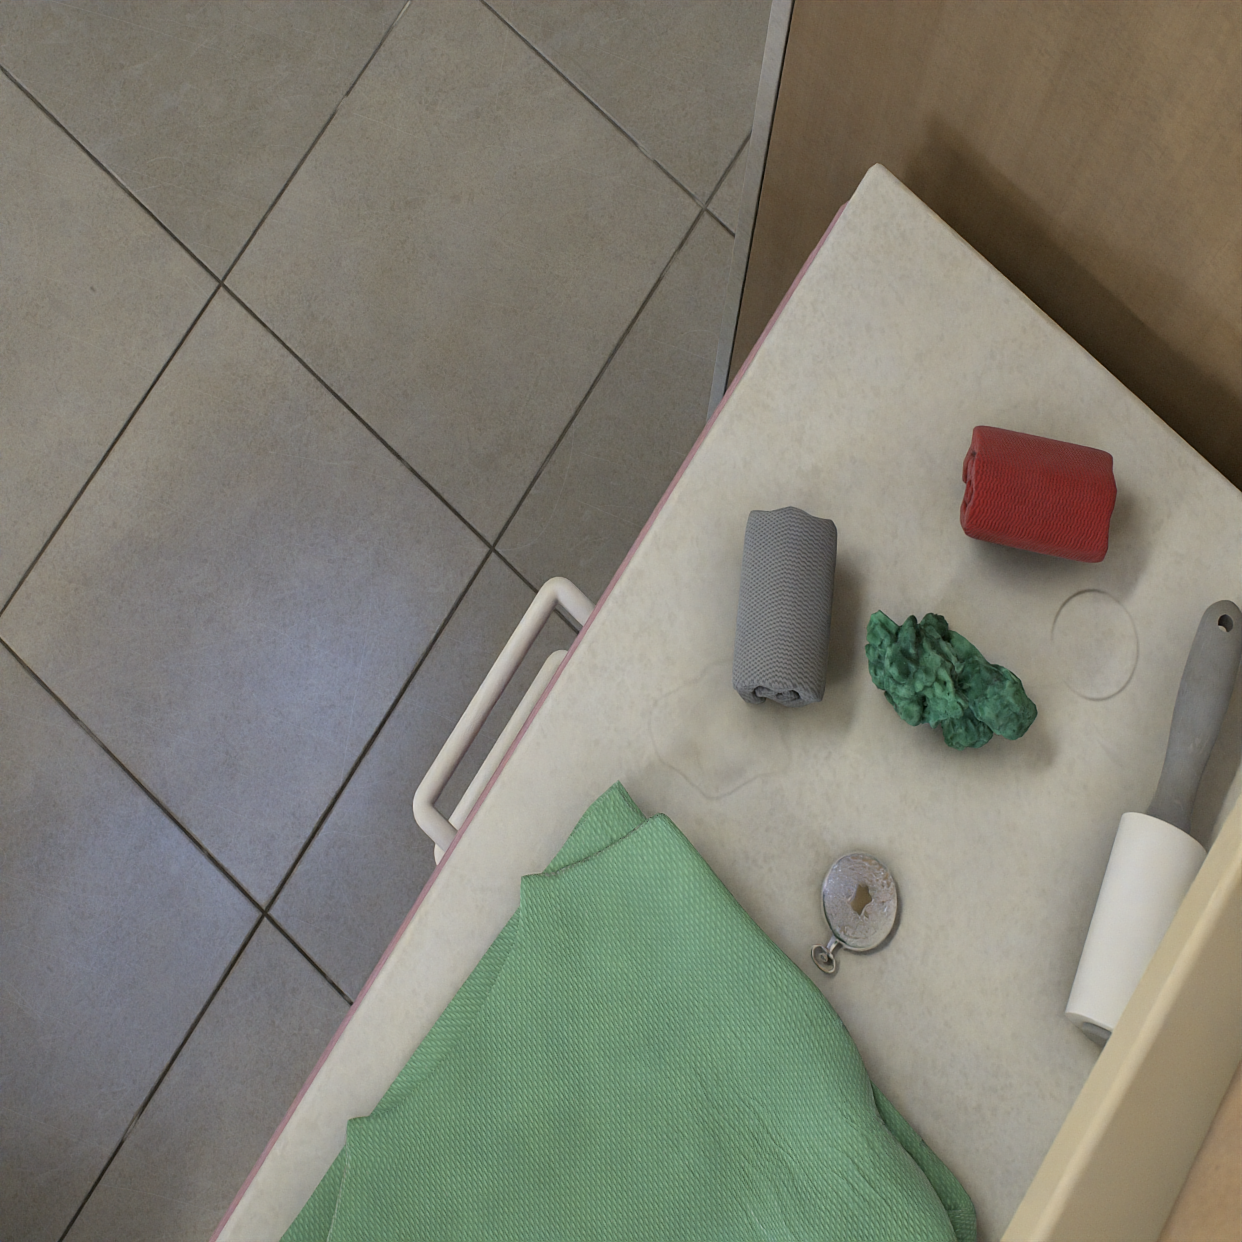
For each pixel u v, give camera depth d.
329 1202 1.097
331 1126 1.120
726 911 1.100
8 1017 2.018
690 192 2.190
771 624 1.121
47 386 2.144
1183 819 1.117
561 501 2.123
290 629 2.095
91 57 2.215
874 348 1.208
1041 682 1.170
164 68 2.213
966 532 1.150
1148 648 1.174
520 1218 1.099
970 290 1.215
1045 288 1.304
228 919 2.038
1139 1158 0.240
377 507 2.121
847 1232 1.057
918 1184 1.061
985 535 1.147
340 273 2.170
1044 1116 1.123
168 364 2.150
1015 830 1.153
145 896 2.042
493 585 2.105
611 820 1.128
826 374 1.205
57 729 2.074
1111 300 1.253
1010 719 1.119
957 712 1.112
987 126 1.213
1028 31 1.109
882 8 1.205
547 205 2.186
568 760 1.160
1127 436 1.198
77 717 2.077
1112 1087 0.242
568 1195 1.100
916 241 1.221
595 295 2.167
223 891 2.044
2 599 2.099
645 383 2.148
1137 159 1.120
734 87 2.213
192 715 2.078
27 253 2.172
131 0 2.229
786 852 1.150
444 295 2.166
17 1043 2.014
